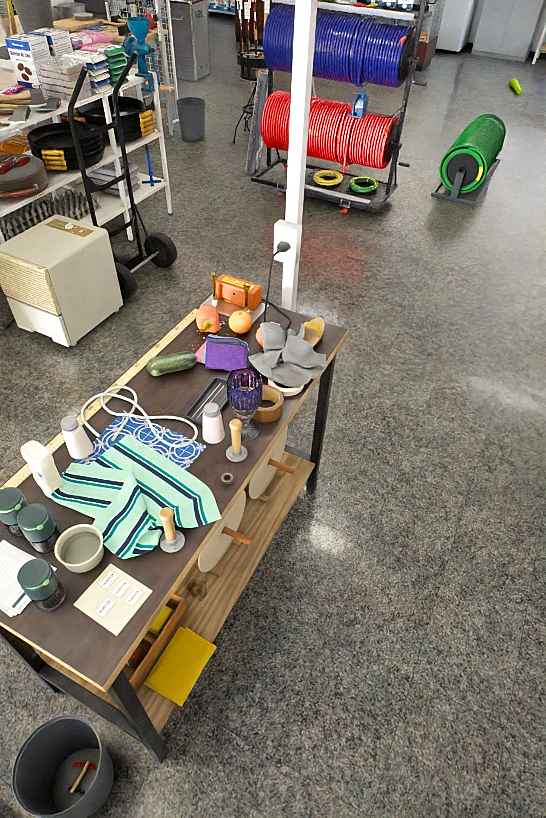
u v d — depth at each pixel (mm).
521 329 3144
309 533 2128
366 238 3865
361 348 2968
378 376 2807
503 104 6286
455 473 2367
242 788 1531
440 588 1982
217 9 9324
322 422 1944
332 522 2168
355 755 1598
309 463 2127
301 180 1494
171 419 1380
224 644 1813
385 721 1665
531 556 2089
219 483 1242
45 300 2630
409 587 1981
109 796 1508
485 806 1521
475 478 2351
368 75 3541
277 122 3976
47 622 1003
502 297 3378
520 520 2205
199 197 4251
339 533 2133
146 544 1110
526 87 6838
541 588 1996
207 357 1518
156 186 3766
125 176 3033
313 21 1232
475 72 7282
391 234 3921
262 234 3855
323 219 4054
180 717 1654
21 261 2529
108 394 1418
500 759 1603
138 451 1298
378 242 3829
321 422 1947
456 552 2090
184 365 1484
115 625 1001
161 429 1352
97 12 9204
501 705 1708
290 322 1685
